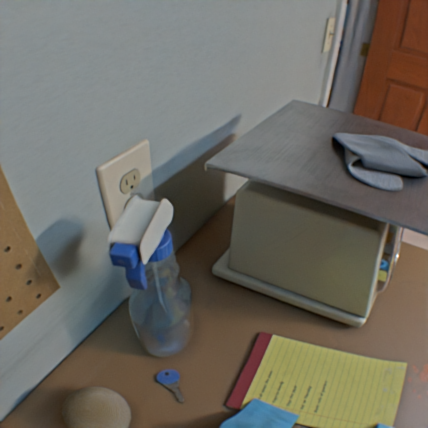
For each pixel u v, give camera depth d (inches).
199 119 18.38
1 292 10.03
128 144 14.30
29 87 8.86
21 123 9.27
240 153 15.01
